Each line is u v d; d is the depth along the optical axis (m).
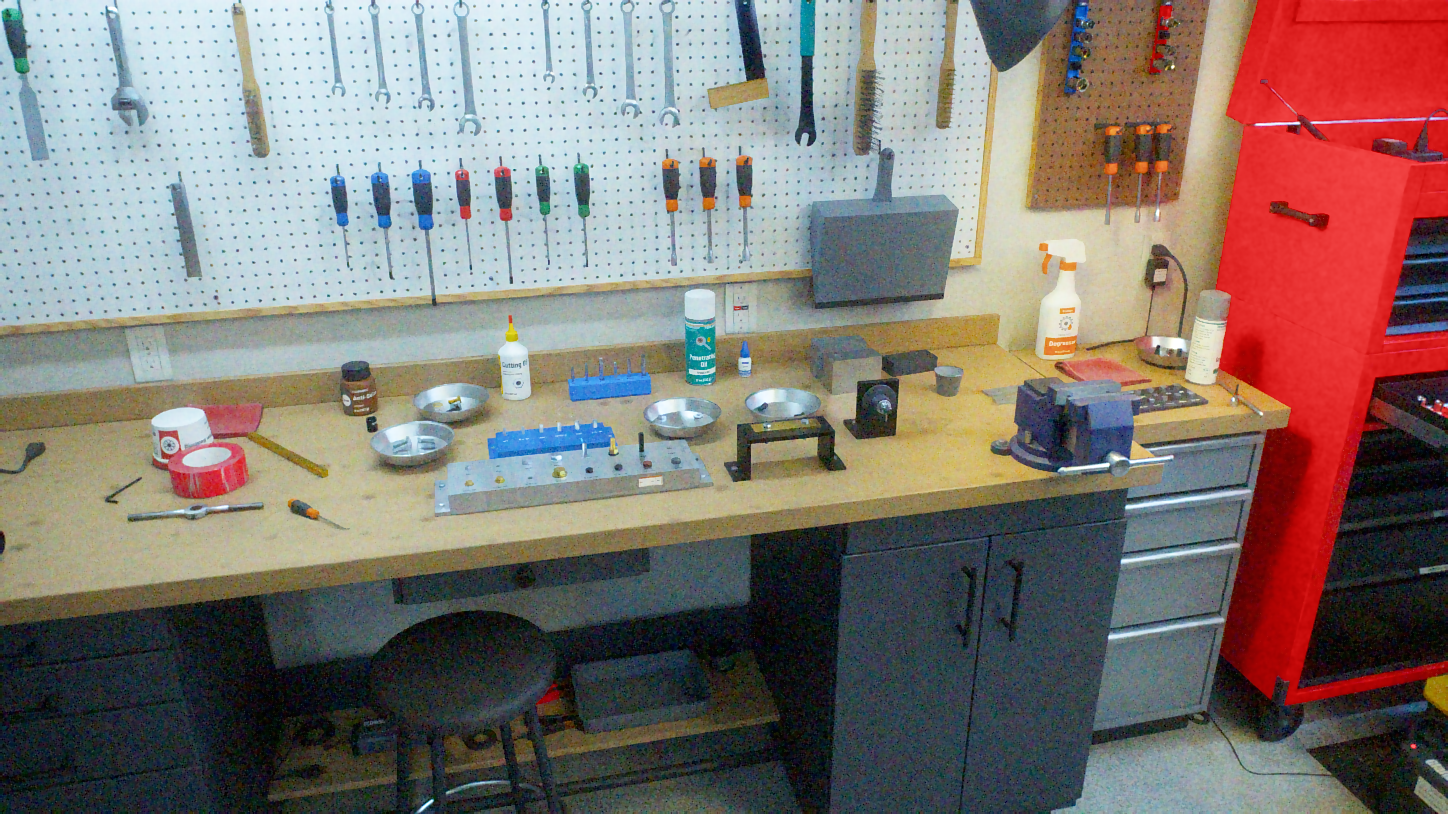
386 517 1.774
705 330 2.253
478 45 2.026
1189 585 2.430
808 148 2.254
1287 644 2.440
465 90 2.010
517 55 2.049
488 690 1.810
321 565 1.643
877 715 2.085
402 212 2.109
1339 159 2.163
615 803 2.443
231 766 1.962
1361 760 2.560
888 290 2.359
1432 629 2.554
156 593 1.598
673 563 2.590
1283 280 2.348
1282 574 2.435
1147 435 2.177
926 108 2.282
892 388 2.027
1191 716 2.708
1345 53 2.457
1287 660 2.444
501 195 2.090
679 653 2.595
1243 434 2.280
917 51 2.230
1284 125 2.439
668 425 2.076
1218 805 2.429
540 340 2.300
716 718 2.442
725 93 2.128
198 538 1.710
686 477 1.858
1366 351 2.147
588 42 2.033
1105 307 2.605
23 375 2.078
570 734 2.393
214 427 2.090
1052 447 1.913
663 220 2.239
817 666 2.128
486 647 1.914
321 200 2.064
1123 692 2.509
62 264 1.997
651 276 2.279
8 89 1.870
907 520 1.929
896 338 2.478
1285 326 2.355
